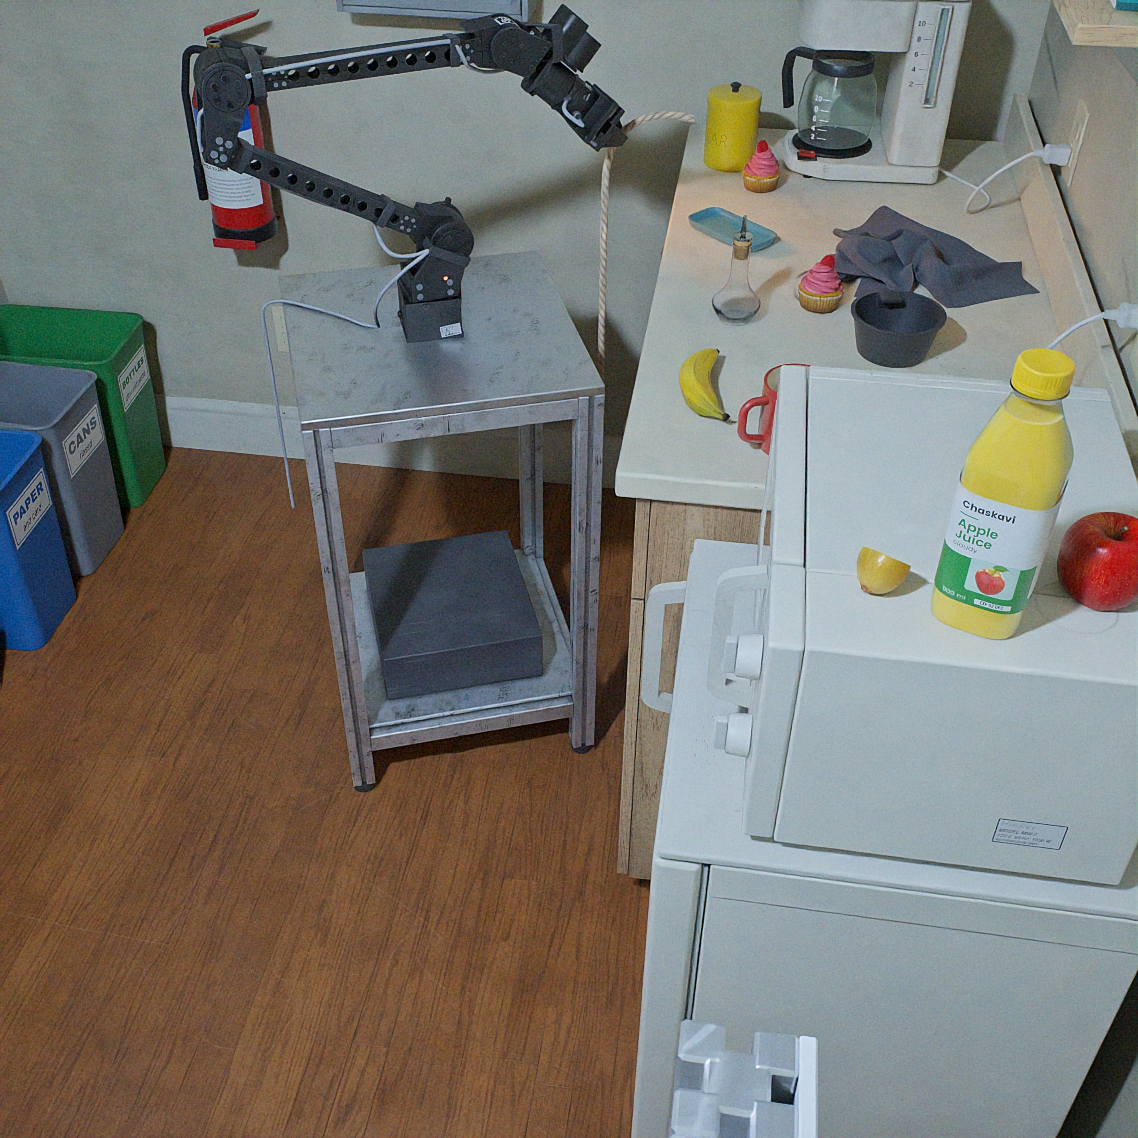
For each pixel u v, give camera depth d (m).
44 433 2.555
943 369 1.760
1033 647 1.034
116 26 2.576
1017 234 2.090
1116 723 1.033
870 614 1.064
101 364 2.736
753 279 1.965
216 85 1.676
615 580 2.810
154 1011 2.000
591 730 2.379
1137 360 1.565
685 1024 0.438
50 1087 1.904
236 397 3.099
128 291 2.958
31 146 2.768
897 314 1.816
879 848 1.171
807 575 1.105
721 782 1.263
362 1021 1.987
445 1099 1.891
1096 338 1.647
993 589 1.007
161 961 2.068
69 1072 1.922
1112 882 1.151
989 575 1.002
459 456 3.087
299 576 2.815
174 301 2.956
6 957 2.073
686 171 2.285
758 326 1.851
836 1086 1.400
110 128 2.714
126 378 2.840
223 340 3.002
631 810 1.976
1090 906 1.155
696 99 2.488
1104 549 1.031
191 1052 1.947
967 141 2.397
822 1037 1.346
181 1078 1.915
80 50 2.618
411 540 2.916
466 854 2.234
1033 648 1.033
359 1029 1.977
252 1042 1.959
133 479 2.953
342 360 1.965
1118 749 1.050
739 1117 0.416
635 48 2.446
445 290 1.971
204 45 2.571
